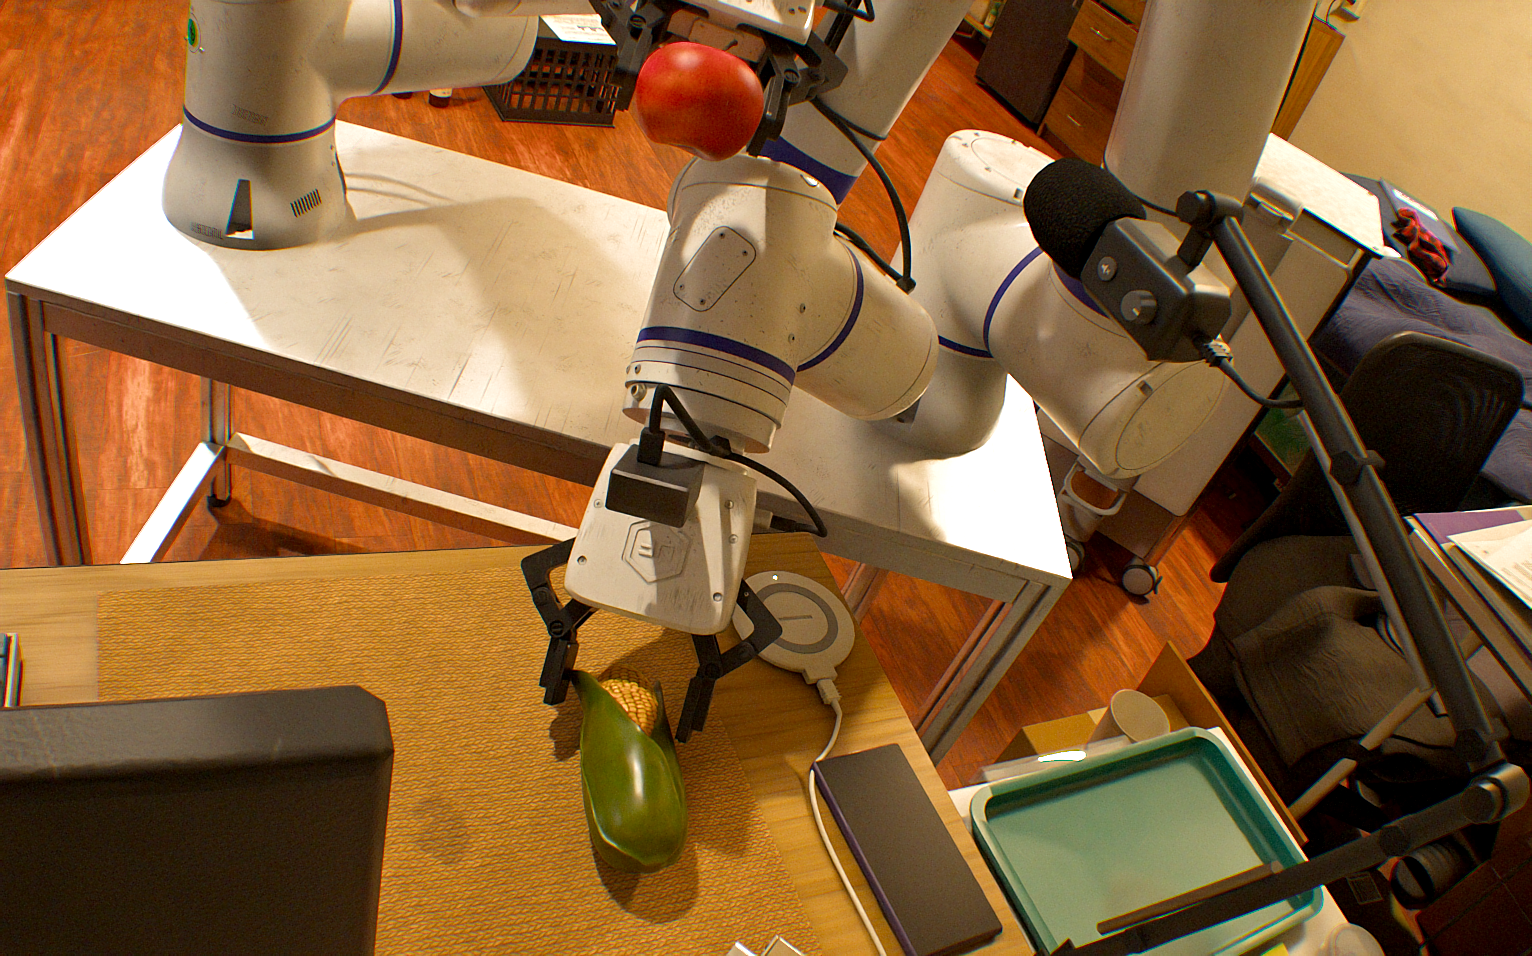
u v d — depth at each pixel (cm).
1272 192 166.4
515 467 194.7
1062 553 107.0
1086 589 220.3
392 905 56.0
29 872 11.0
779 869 65.4
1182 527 210.6
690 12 60.5
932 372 79.1
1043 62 423.8
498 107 299.3
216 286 97.0
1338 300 175.4
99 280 92.4
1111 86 395.2
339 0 93.2
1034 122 434.0
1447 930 172.0
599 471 99.7
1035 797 86.5
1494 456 186.9
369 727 12.0
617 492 56.2
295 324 96.6
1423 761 137.7
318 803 11.9
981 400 111.8
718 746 71.0
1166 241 51.4
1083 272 53.6
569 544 66.6
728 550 64.1
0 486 153.4
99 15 279.7
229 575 68.7
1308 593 154.7
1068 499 213.5
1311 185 185.3
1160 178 77.0
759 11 59.7
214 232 100.6
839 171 78.7
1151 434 92.8
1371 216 186.5
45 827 10.5
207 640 64.1
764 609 65.6
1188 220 47.6
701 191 65.3
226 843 11.9
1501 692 154.9
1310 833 169.8
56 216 206.1
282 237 103.5
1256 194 167.2
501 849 60.7
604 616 76.2
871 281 72.2
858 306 70.5
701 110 54.5
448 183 123.3
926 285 105.1
